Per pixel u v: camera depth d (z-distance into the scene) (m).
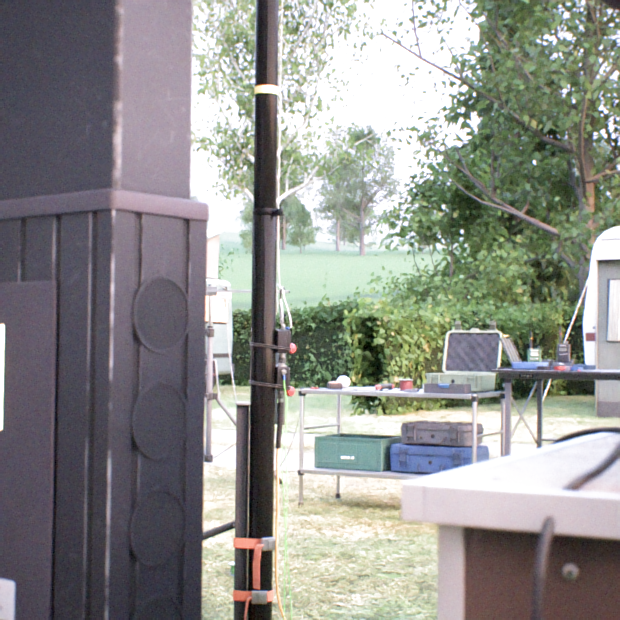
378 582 4.123
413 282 23.131
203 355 0.970
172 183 0.963
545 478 0.660
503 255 21.725
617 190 20.181
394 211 23.776
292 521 5.461
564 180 22.735
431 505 0.615
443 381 5.909
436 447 5.774
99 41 0.932
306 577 4.121
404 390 5.957
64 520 0.921
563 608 0.598
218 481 7.142
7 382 0.967
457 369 6.137
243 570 3.083
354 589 3.951
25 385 0.952
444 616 0.626
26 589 0.944
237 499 3.084
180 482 0.956
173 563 0.942
